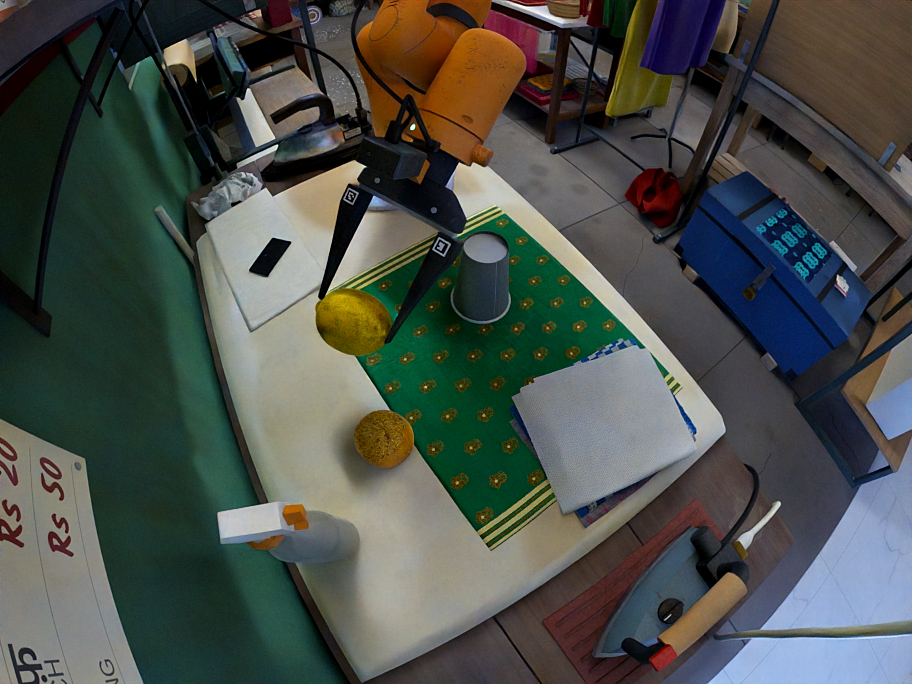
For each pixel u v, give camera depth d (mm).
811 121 1113
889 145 847
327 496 474
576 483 462
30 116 239
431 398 538
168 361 458
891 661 716
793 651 873
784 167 2221
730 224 1334
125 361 345
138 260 474
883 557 966
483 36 305
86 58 403
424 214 378
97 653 127
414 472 490
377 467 493
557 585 441
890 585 895
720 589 302
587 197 1944
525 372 553
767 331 1380
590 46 3117
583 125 2025
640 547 457
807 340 1203
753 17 1059
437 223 378
